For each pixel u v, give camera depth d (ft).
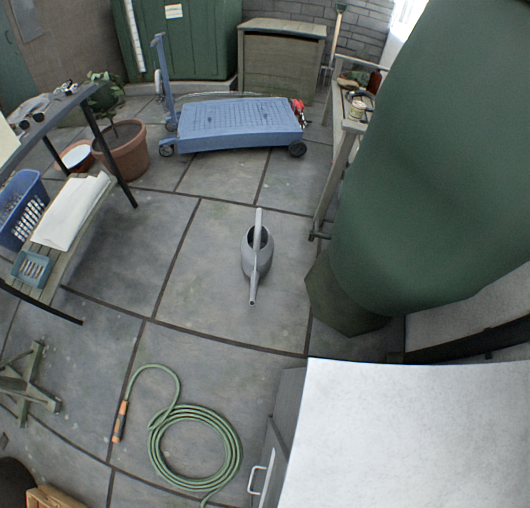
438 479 0.705
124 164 4.080
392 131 1.103
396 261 1.499
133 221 4.081
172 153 4.926
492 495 0.498
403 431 0.925
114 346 2.999
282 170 4.878
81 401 2.507
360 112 3.507
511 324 1.267
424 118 0.880
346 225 1.907
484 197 0.788
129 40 4.963
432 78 0.758
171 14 4.317
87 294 3.339
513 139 0.562
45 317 3.042
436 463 0.764
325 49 6.260
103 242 3.832
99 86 2.827
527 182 0.599
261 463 2.182
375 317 2.627
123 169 4.182
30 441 1.932
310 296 3.544
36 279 2.579
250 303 2.630
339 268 2.365
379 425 0.978
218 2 4.033
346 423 1.025
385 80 1.167
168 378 2.874
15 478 1.263
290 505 0.815
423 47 0.746
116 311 3.262
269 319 3.386
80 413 2.412
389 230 1.424
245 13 5.520
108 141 3.936
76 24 3.465
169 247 3.860
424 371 1.067
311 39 5.975
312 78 5.581
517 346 1.277
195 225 4.098
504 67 0.444
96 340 3.003
